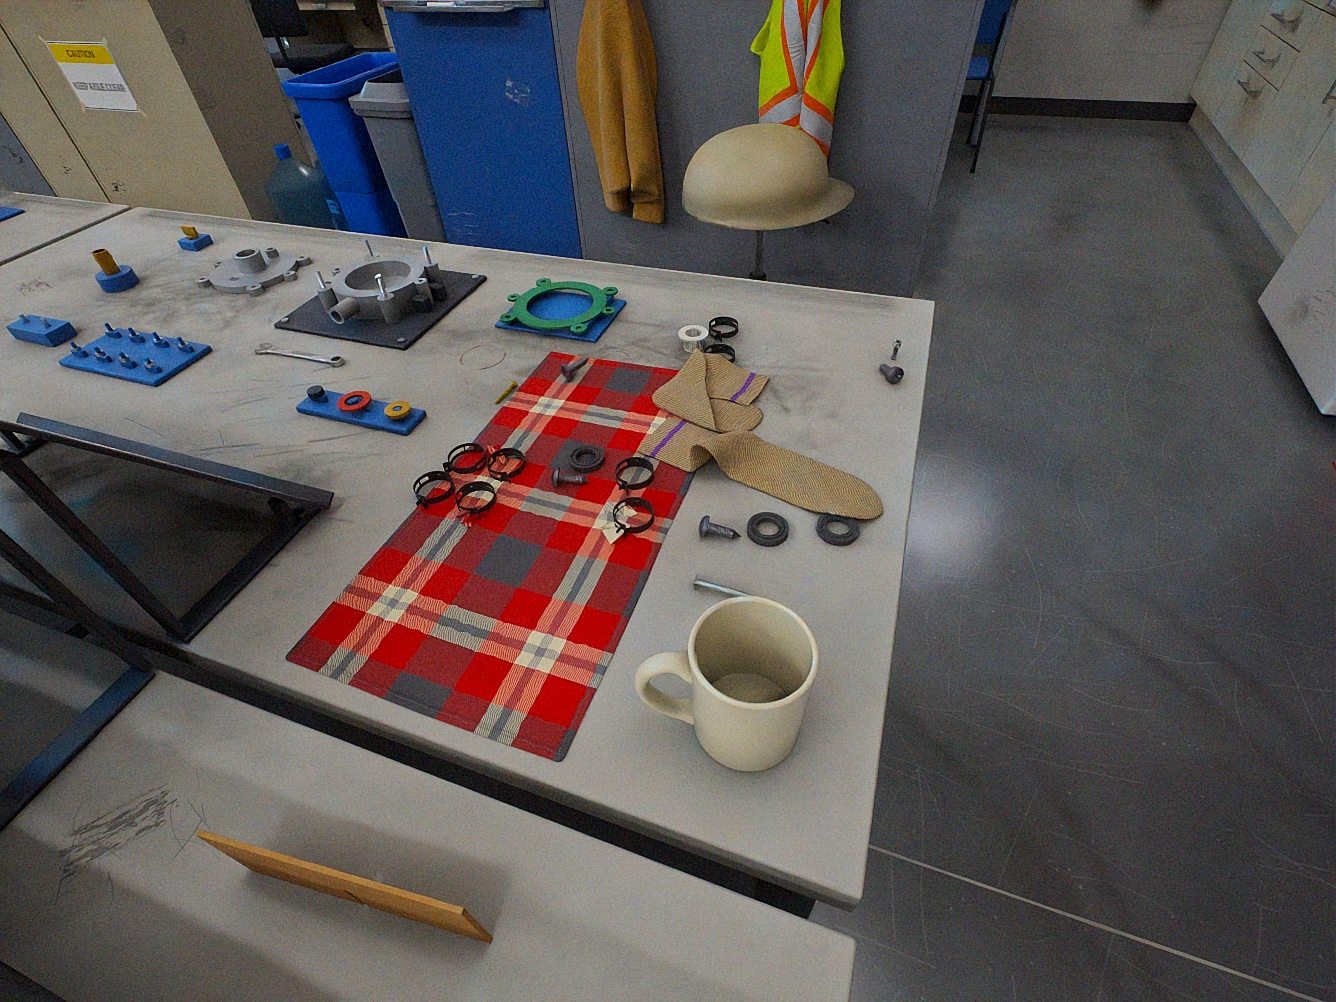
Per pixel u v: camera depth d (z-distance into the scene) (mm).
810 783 431
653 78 1984
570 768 446
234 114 2788
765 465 651
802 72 1730
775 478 637
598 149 2193
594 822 1046
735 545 583
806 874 393
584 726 467
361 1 4553
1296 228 2518
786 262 2243
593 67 2023
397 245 1091
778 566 563
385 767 453
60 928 391
